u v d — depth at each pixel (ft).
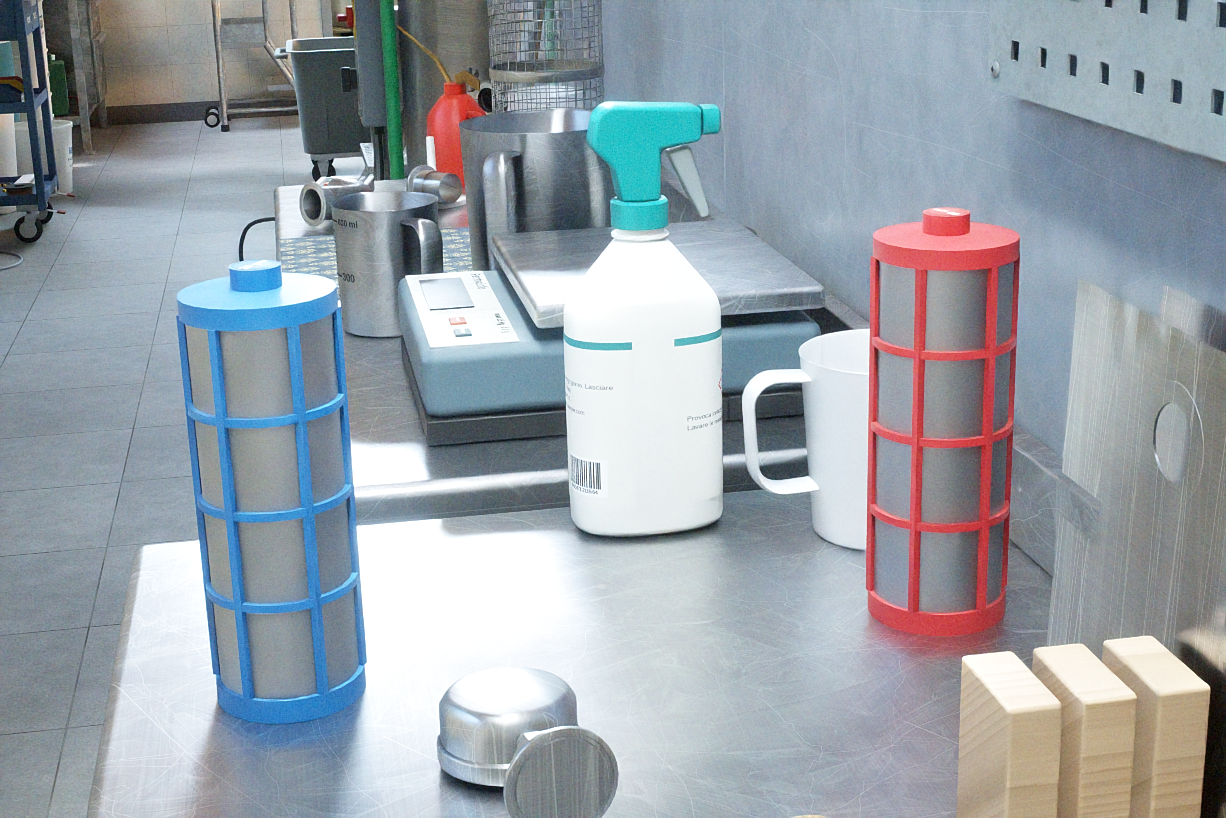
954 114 3.813
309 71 24.021
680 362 3.482
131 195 24.324
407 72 11.027
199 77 31.012
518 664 3.036
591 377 3.480
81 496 12.740
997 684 2.254
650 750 2.733
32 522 12.260
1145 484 2.429
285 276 2.837
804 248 5.015
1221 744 2.260
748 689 2.922
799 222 5.043
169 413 14.608
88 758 8.987
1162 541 2.388
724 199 5.895
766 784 2.623
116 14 30.465
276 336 2.679
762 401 4.280
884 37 4.212
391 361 4.883
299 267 6.027
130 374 15.761
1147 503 2.425
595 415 3.500
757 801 2.577
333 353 2.785
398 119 10.222
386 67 10.129
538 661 3.045
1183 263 2.881
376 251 5.038
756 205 5.492
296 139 28.767
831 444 3.428
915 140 4.062
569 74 6.668
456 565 3.467
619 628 3.165
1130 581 2.485
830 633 3.120
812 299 4.210
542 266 4.486
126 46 30.644
